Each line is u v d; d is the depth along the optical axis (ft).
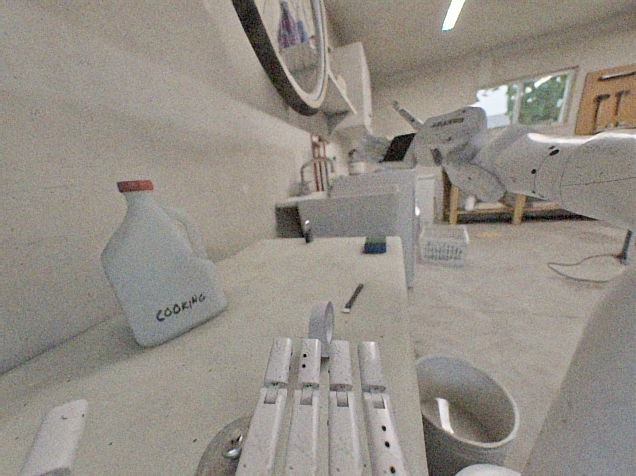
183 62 2.098
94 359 1.099
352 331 1.088
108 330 1.336
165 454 0.659
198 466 0.608
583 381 0.185
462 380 2.660
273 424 0.347
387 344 0.981
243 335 1.151
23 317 1.180
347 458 0.309
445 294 5.500
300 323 1.195
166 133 1.935
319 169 5.726
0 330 1.111
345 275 1.711
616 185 0.621
